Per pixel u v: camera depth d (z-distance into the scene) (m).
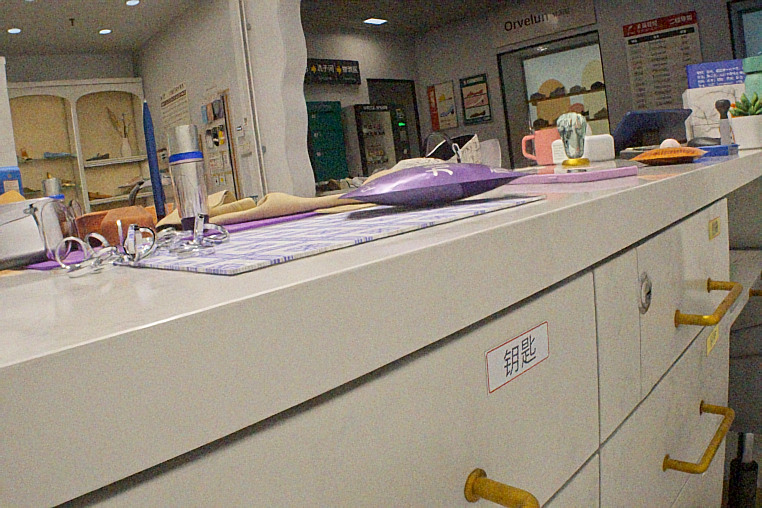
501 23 7.424
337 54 7.534
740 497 0.974
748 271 0.900
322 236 0.292
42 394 0.122
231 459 0.163
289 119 3.652
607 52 6.491
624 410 0.384
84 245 0.332
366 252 0.227
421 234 0.264
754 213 1.055
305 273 0.194
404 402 0.217
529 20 7.111
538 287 0.284
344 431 0.195
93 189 5.179
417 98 8.711
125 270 0.281
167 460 0.156
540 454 0.296
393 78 8.319
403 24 7.903
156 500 0.145
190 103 4.601
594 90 7.168
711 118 1.372
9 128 3.374
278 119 3.714
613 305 0.362
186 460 0.155
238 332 0.163
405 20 7.644
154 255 0.308
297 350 0.178
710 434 0.599
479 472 0.251
